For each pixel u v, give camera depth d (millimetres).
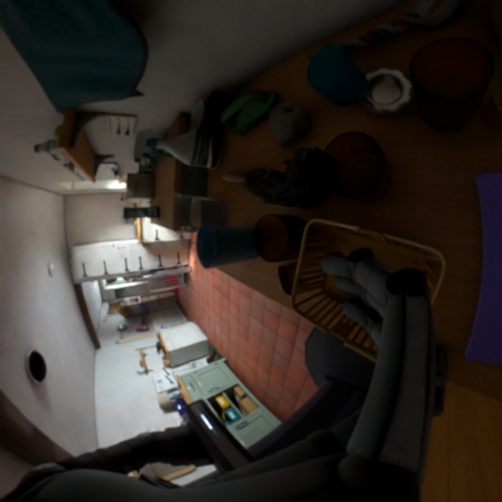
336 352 745
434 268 140
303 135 277
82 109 335
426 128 115
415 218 157
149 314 4037
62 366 1080
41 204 1162
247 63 287
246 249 378
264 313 1580
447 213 120
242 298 1854
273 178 185
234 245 356
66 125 295
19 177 629
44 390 616
